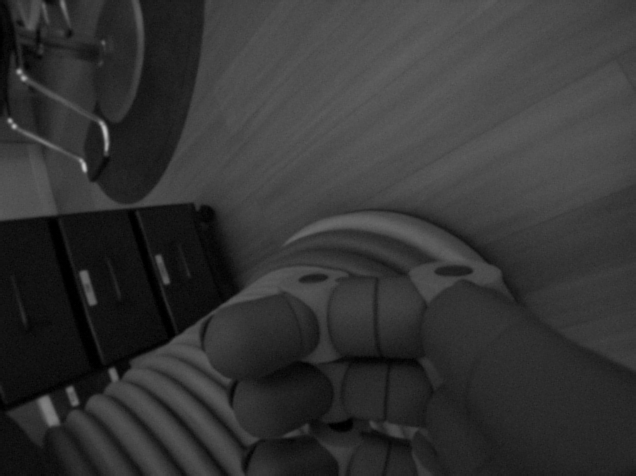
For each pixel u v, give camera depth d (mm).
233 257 954
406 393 96
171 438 218
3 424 190
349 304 88
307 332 88
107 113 1304
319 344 93
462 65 501
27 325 487
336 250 473
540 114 449
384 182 625
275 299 89
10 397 457
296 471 96
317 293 90
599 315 445
